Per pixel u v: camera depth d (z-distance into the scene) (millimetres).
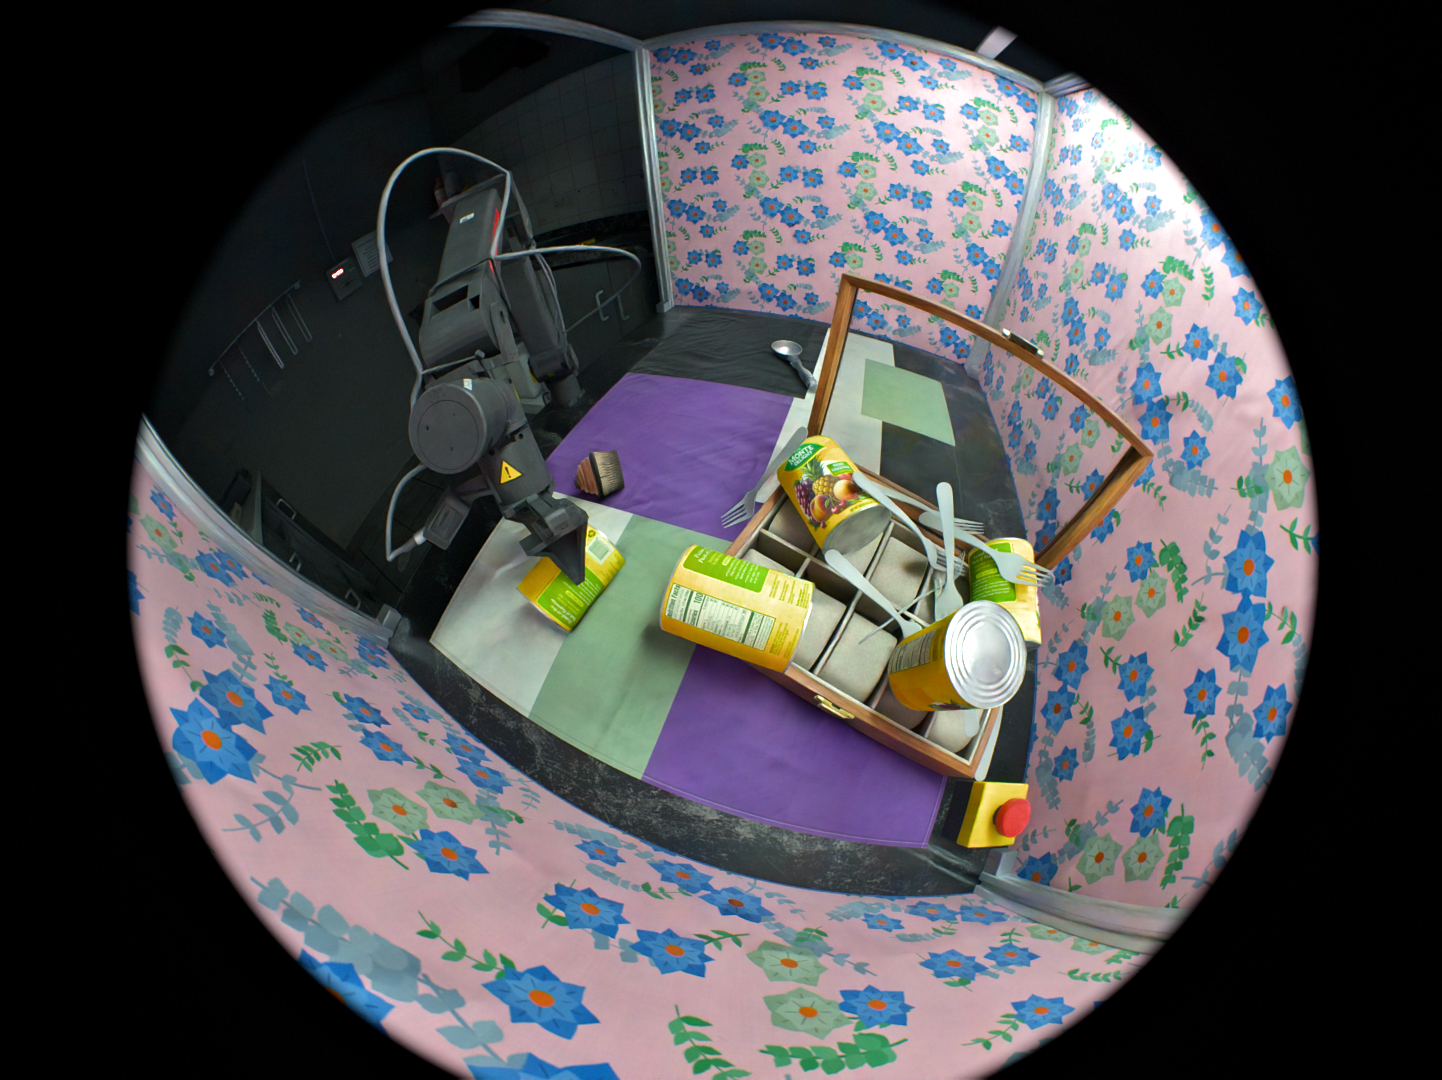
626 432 517
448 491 218
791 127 305
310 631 166
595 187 874
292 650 115
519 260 278
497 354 206
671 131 352
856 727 280
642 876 169
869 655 282
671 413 537
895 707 261
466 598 372
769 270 662
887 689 266
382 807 82
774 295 722
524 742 285
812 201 466
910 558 331
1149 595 139
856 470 296
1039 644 213
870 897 186
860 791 256
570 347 483
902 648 255
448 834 104
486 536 423
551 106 412
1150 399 131
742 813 253
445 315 156
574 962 58
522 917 74
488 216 161
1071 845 106
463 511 226
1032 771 220
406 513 1403
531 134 544
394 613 342
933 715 242
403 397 1336
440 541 217
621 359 658
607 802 258
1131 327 129
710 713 306
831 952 99
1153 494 143
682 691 317
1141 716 107
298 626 148
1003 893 129
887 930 122
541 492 287
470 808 147
